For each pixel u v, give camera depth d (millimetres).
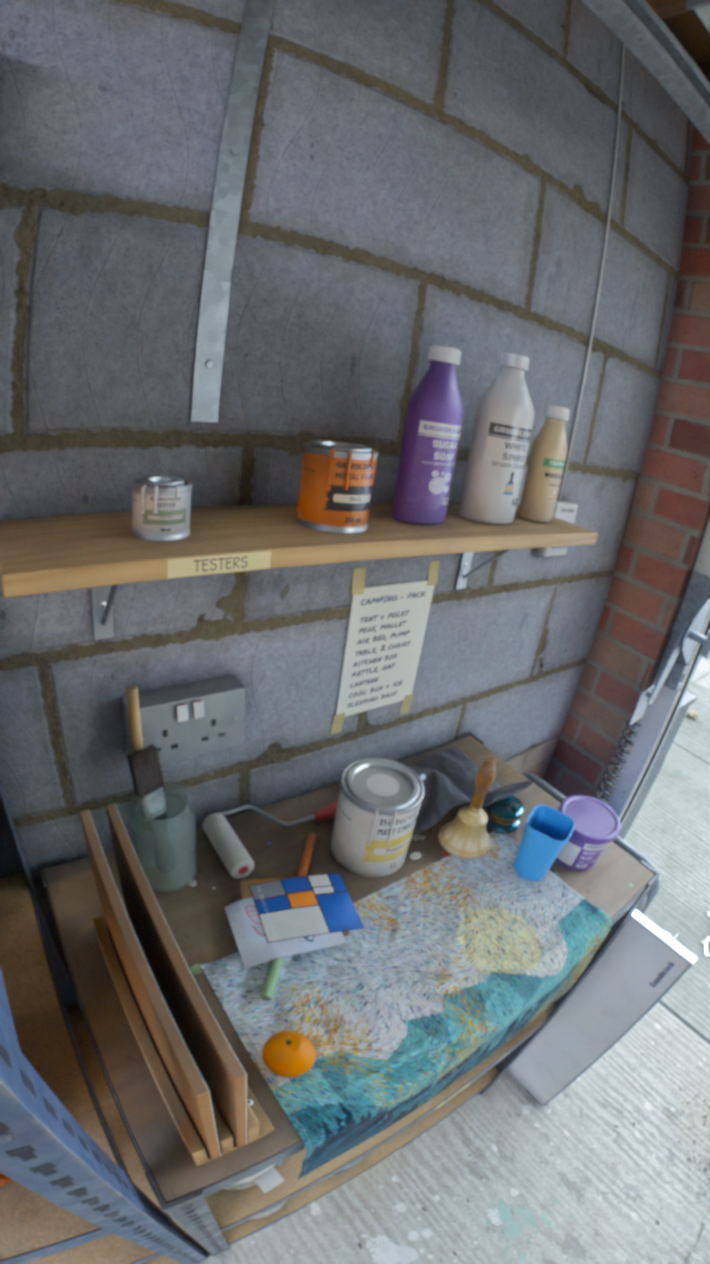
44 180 343
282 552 461
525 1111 1020
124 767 645
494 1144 941
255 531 499
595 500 993
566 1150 910
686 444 960
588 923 637
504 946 606
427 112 487
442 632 883
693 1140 879
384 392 635
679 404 954
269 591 664
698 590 1012
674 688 1058
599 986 845
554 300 723
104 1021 453
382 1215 777
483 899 676
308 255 507
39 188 344
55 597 516
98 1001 473
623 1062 1130
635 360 898
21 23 254
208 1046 305
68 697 567
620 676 1172
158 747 620
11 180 328
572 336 776
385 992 538
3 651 504
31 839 605
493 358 706
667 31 347
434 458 572
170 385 495
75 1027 718
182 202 417
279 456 595
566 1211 763
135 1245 420
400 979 556
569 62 537
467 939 615
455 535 584
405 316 603
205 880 658
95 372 449
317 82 413
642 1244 657
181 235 432
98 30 290
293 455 605
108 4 279
